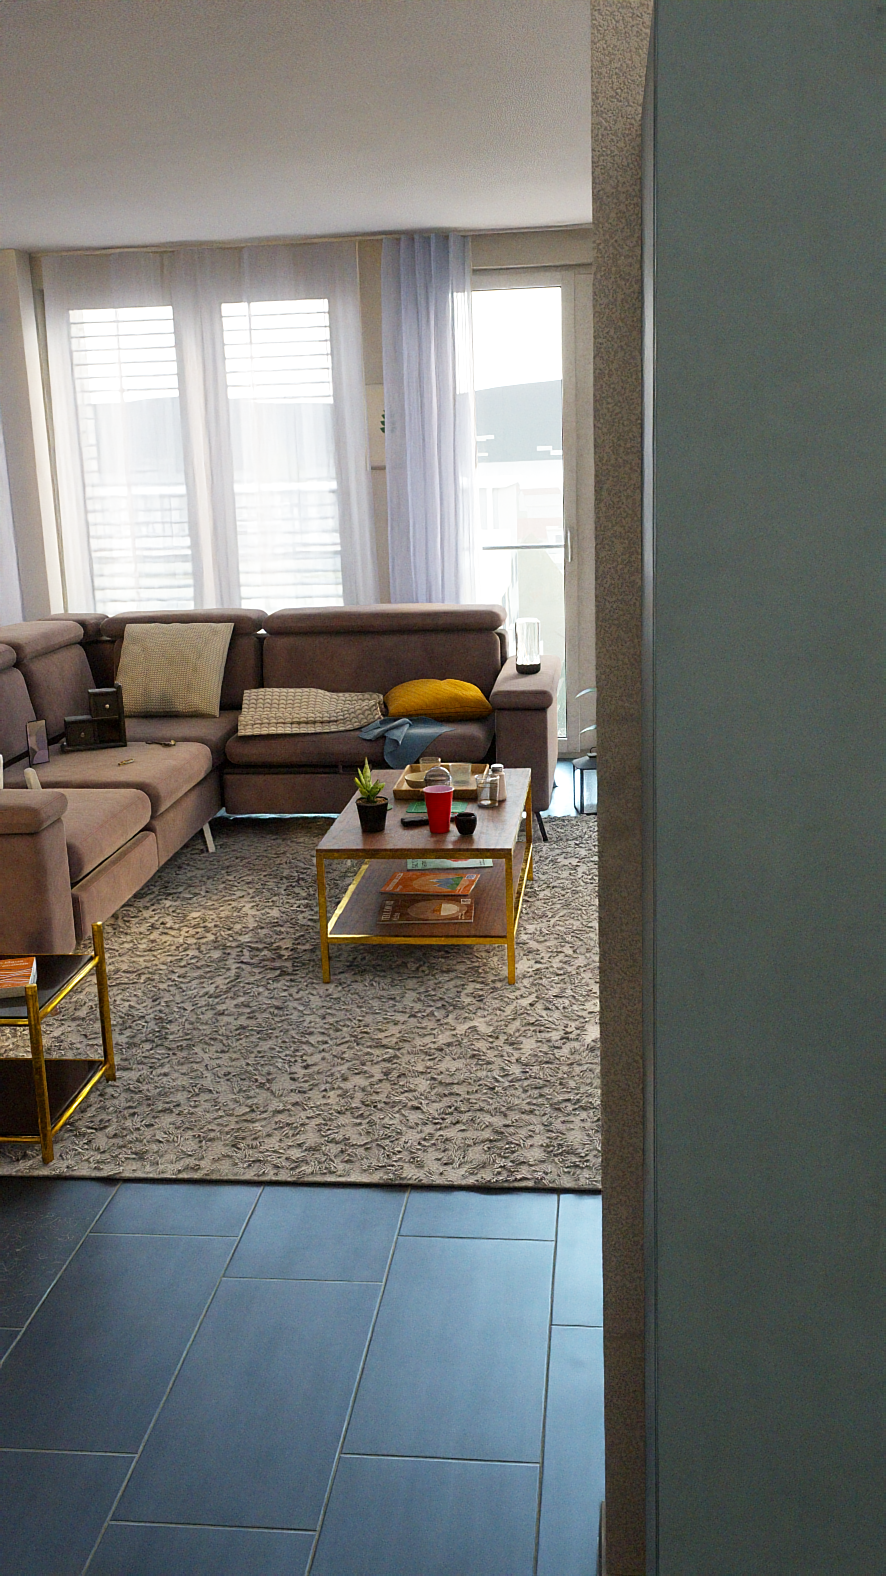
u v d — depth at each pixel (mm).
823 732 1143
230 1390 2343
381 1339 2460
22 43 3260
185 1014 3879
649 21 1439
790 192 1056
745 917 1186
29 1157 3132
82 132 4150
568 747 6909
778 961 1191
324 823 5832
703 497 1112
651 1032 1286
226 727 5750
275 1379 2366
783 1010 1200
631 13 1439
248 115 4005
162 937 4533
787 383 1086
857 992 1189
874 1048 1199
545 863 5161
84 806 4440
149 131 4162
